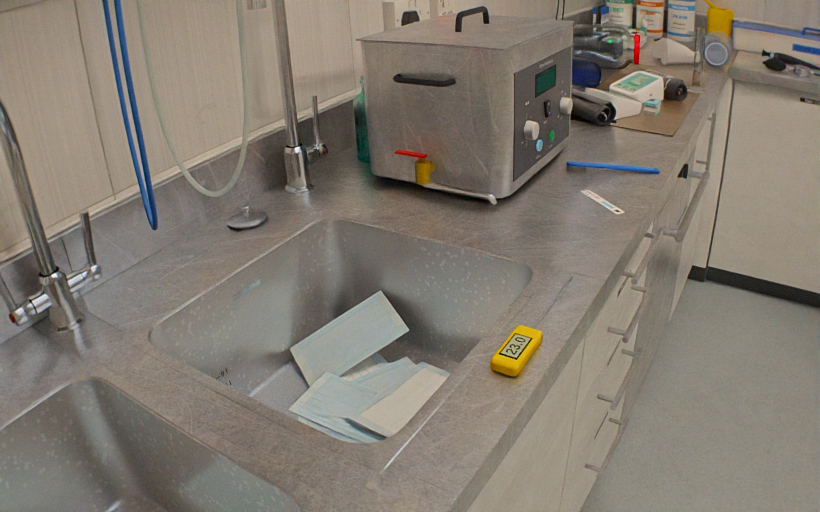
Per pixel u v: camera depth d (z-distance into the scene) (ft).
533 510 3.171
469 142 3.281
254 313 3.070
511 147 3.254
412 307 3.335
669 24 7.760
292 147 3.699
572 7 7.597
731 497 4.874
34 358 2.352
